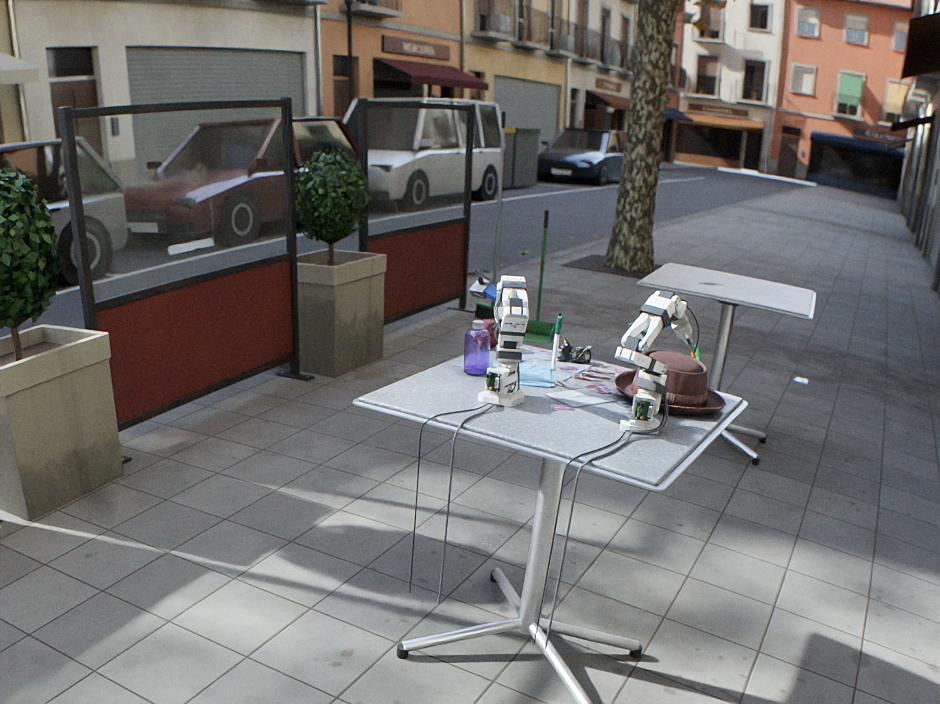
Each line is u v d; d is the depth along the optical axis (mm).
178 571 2631
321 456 3346
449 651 2197
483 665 2137
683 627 2223
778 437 3433
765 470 3119
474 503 2926
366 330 4292
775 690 1963
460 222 5032
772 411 3733
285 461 3321
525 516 2826
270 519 2896
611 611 2310
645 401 1511
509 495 2971
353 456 3331
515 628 2144
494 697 2027
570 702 1990
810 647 2103
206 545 2763
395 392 1801
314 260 4322
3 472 2960
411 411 1698
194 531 2853
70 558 2749
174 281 3353
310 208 3789
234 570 2615
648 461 1444
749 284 3029
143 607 2466
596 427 1592
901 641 2093
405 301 4863
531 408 1691
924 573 2400
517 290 1625
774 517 2765
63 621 2430
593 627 2249
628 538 2666
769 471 3110
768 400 3876
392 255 4572
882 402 3925
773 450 3301
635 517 2792
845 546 2571
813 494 2924
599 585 2429
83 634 2366
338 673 2147
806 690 1952
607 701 1983
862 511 2795
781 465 3162
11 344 3072
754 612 2264
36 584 2620
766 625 2205
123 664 2235
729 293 2831
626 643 2103
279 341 4063
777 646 2118
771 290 2949
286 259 3850
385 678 2118
